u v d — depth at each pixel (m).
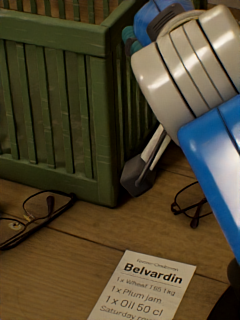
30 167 0.921
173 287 0.812
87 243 0.868
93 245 0.865
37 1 1.321
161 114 0.496
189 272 0.827
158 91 0.494
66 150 0.886
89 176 0.893
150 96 0.495
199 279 0.820
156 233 0.876
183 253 0.851
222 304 0.757
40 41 0.809
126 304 0.797
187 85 0.490
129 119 1.031
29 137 0.898
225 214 0.467
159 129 0.587
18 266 0.844
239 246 0.461
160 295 0.804
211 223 0.885
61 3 1.138
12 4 1.317
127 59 1.142
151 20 0.648
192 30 0.499
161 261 0.841
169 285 0.814
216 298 0.799
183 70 0.491
